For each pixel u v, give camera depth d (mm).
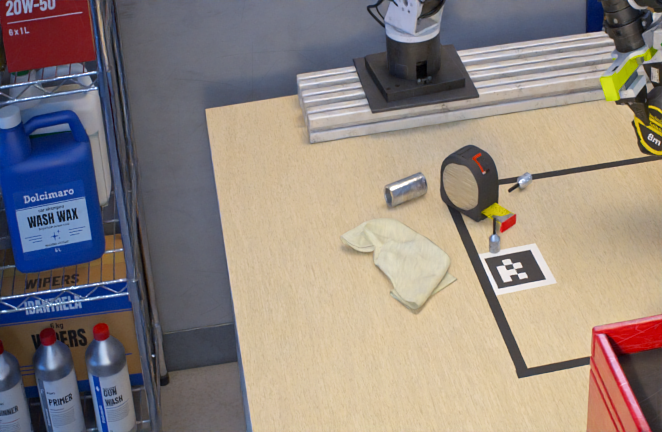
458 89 2177
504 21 2893
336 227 1956
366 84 2213
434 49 2172
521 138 2131
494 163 1930
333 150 2140
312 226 1962
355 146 2146
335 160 2114
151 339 3060
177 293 3072
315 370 1688
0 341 2615
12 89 2602
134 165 2851
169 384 3121
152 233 2992
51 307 2759
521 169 2053
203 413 3028
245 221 1986
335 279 1848
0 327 2766
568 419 1576
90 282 2756
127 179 2874
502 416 1591
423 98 2159
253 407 1637
